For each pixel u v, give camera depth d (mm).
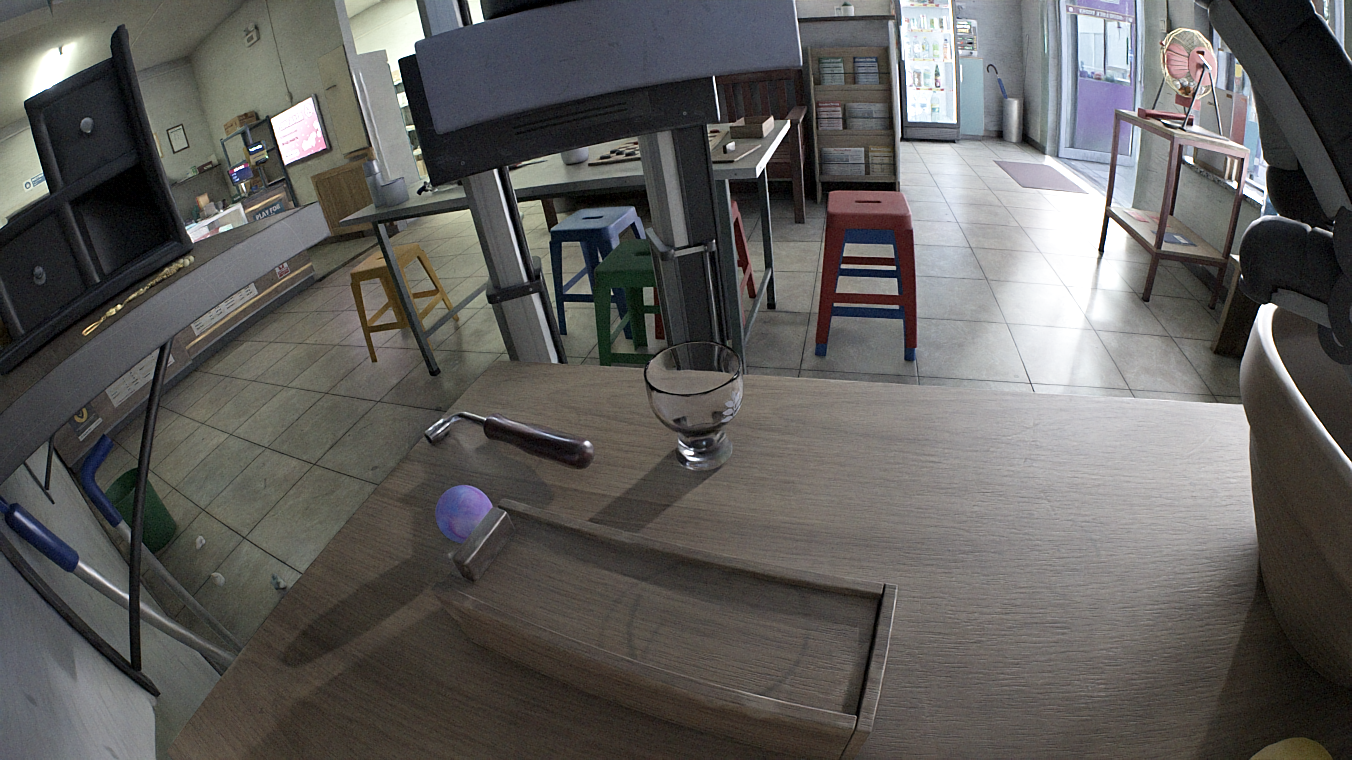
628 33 404
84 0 1422
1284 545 108
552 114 587
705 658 180
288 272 3587
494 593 220
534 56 400
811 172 3367
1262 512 130
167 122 4265
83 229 298
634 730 198
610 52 410
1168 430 255
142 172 322
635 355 1636
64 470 1646
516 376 466
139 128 292
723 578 210
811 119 3157
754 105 3236
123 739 157
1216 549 174
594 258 2351
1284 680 96
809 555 262
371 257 2284
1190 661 137
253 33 3784
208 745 183
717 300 814
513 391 446
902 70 4214
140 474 321
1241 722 98
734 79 3107
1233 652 126
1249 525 172
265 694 217
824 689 160
